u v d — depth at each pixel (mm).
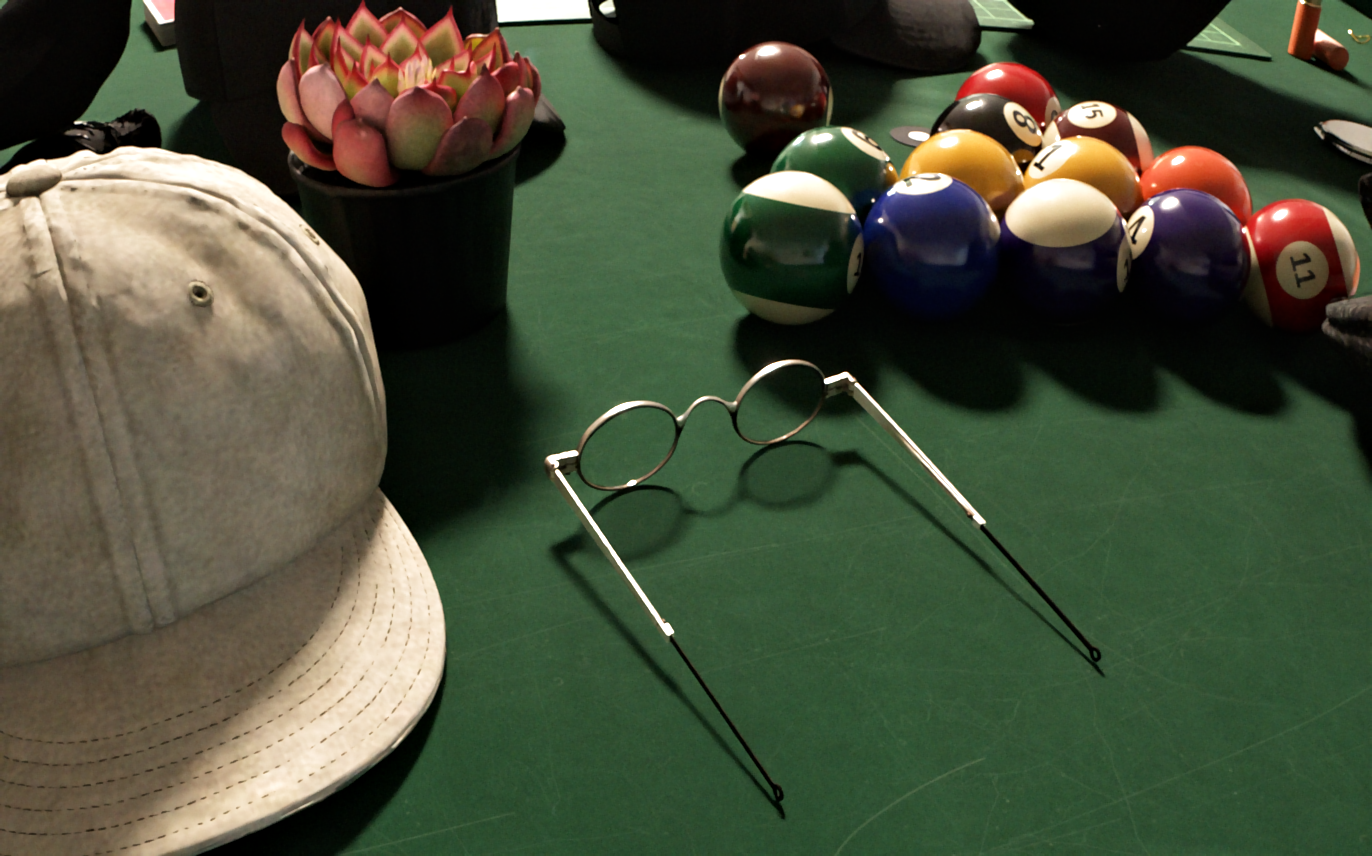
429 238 456
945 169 508
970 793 340
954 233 468
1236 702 366
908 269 477
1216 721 360
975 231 470
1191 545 416
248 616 353
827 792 340
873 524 418
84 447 311
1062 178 515
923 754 350
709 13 682
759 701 362
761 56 584
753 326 506
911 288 482
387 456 442
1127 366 497
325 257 373
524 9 810
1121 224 479
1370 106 792
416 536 411
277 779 322
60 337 308
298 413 349
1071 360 497
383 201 442
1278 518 430
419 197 441
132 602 333
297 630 354
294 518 356
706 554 406
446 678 367
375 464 392
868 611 389
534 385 473
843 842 329
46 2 485
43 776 320
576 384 474
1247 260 486
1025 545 413
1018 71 583
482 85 426
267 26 592
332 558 375
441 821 332
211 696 335
